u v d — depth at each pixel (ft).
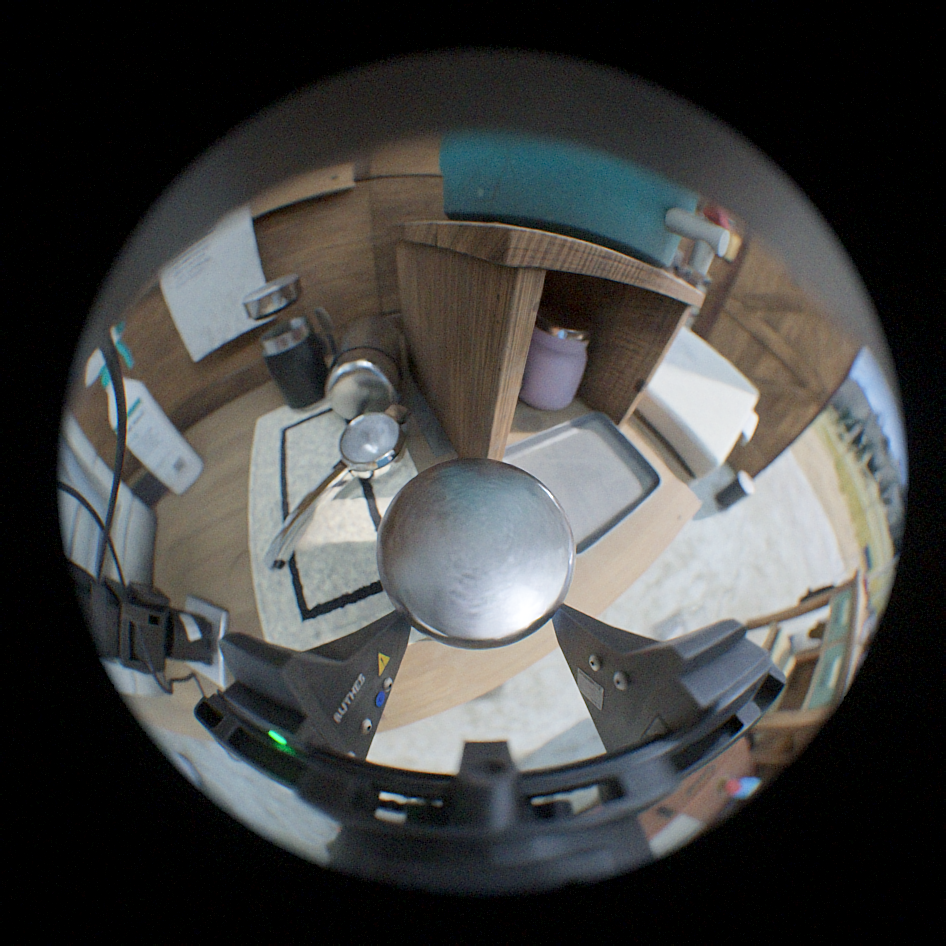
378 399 0.913
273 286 0.547
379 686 0.211
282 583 0.614
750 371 3.713
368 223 0.853
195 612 0.424
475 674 0.562
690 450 1.054
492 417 0.580
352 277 1.082
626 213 0.268
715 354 2.080
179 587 0.465
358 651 0.193
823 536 3.647
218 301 0.608
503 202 0.322
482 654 0.598
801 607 1.350
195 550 0.585
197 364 0.784
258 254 0.627
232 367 0.991
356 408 0.915
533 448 1.017
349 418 0.949
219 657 0.374
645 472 0.994
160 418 0.479
